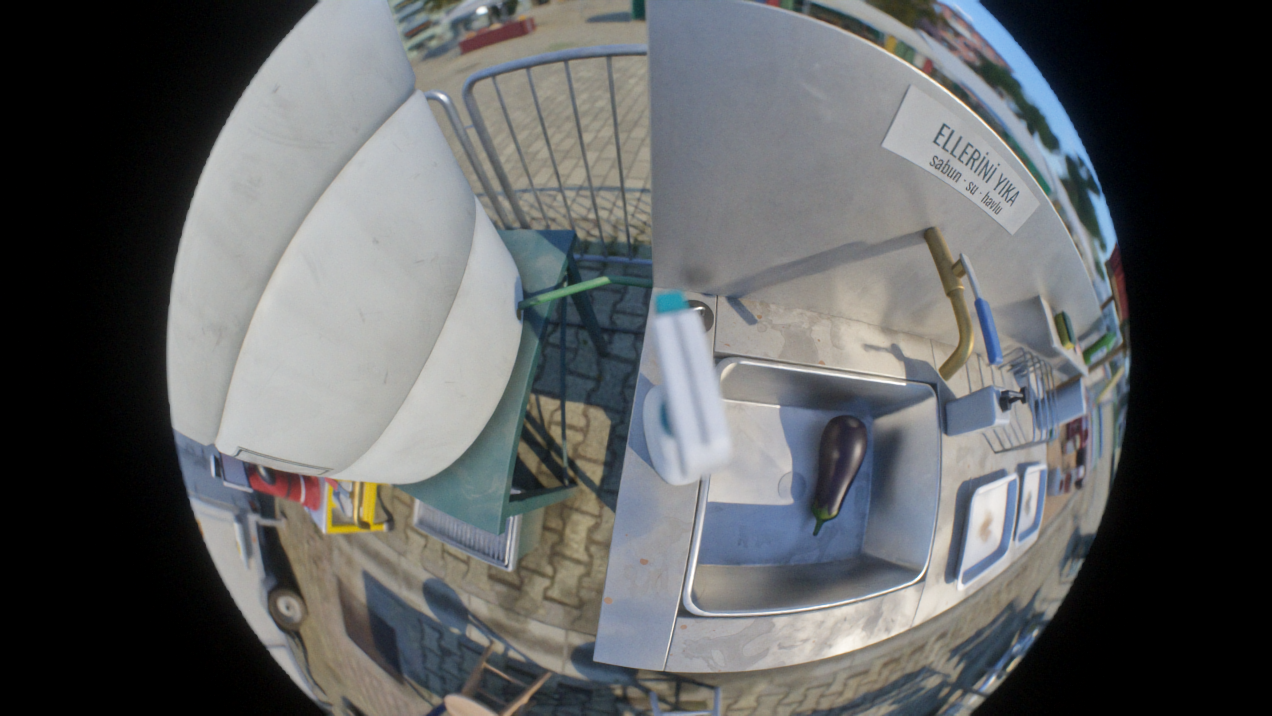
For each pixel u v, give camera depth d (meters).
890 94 0.117
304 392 0.155
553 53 0.477
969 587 0.220
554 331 1.404
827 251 0.317
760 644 0.271
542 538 1.068
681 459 0.137
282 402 0.129
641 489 0.365
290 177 0.074
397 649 0.692
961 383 0.392
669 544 0.338
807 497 0.541
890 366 0.413
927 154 0.147
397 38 0.112
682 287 0.456
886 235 0.260
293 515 0.906
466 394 0.425
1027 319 0.239
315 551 0.844
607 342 1.377
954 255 0.235
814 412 0.606
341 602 0.729
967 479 0.321
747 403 0.620
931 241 0.220
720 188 0.271
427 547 1.012
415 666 0.664
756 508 0.541
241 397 0.074
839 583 0.349
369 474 0.315
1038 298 0.181
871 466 0.550
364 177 0.157
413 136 0.209
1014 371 0.388
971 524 0.262
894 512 0.424
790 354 0.426
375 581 0.882
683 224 0.330
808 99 0.156
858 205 0.239
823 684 0.677
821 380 0.437
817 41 0.105
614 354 1.356
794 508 0.535
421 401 0.333
